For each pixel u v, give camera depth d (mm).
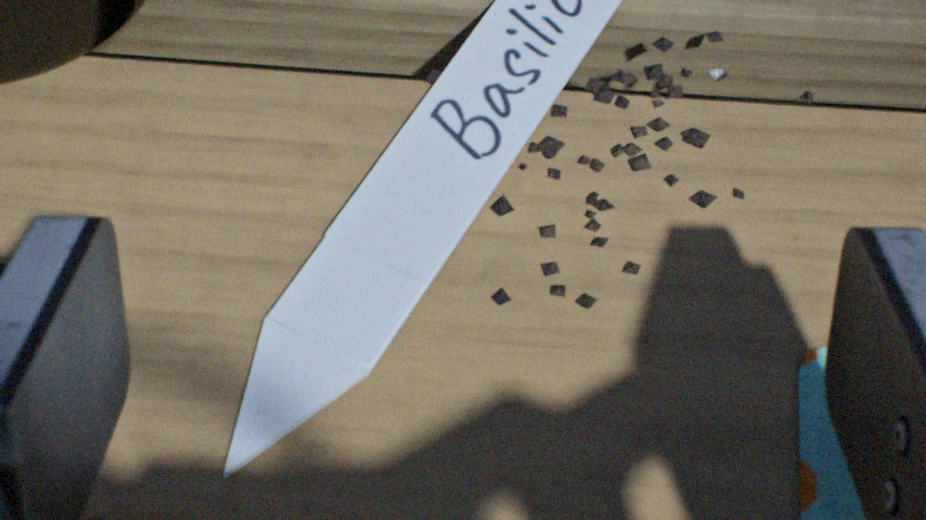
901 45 212
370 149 201
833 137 201
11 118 204
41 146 202
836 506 172
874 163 198
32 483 129
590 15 210
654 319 187
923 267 143
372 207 194
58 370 136
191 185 198
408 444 178
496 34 209
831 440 177
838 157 199
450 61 224
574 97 205
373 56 225
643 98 205
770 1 213
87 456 147
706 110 203
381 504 174
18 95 206
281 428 178
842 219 194
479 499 174
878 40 212
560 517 173
